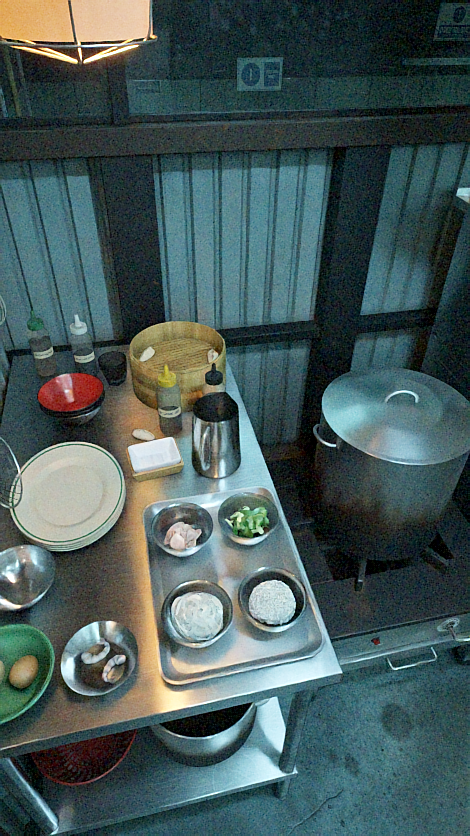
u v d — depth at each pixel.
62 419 1.342
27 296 1.718
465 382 1.740
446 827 1.415
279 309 1.939
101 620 0.998
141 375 1.428
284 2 3.299
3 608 0.985
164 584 1.057
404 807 1.447
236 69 3.470
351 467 1.343
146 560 1.101
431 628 1.490
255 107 3.635
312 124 1.468
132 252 1.598
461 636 1.552
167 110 3.533
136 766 1.321
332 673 0.928
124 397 1.520
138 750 1.349
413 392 1.371
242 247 1.771
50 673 0.871
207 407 1.279
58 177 1.516
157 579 1.061
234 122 1.434
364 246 1.752
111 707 0.880
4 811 1.194
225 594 0.978
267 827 1.409
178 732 1.378
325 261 1.810
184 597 0.967
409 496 1.332
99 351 1.701
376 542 1.459
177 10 3.210
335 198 1.661
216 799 1.455
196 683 0.912
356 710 1.636
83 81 3.333
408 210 1.802
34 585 1.042
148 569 1.059
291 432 2.352
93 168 1.523
